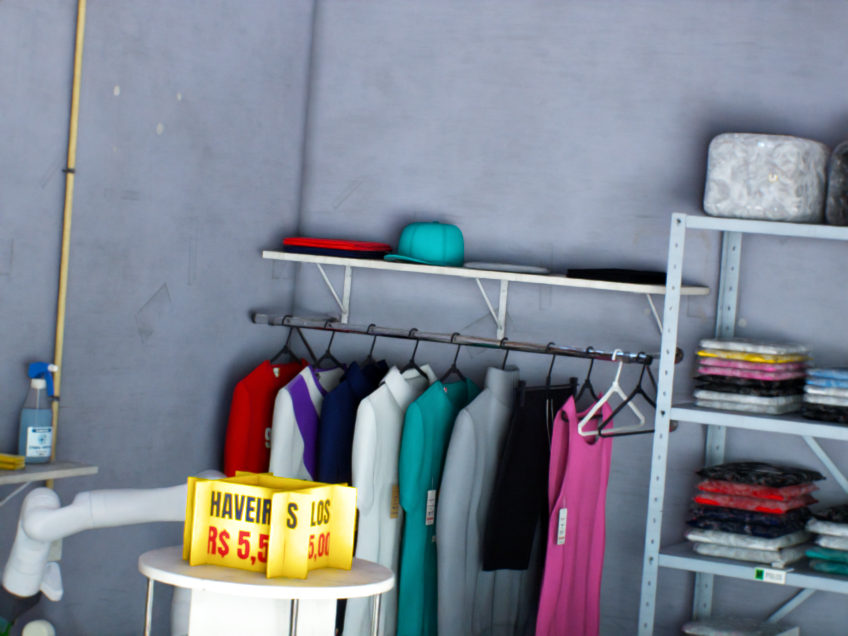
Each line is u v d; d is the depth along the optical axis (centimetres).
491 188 615.4
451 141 620.8
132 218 571.1
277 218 632.4
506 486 557.2
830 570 536.5
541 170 608.5
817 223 554.0
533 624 610.9
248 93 613.5
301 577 312.6
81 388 558.5
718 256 585.7
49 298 543.8
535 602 610.5
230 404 619.6
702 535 550.8
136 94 567.8
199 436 607.3
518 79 611.3
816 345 573.9
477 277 596.5
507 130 613.0
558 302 606.6
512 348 576.4
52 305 545.1
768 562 544.2
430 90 623.6
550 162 607.2
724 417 540.0
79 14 542.1
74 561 562.4
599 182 600.8
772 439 579.5
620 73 597.7
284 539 313.6
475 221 617.7
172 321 591.1
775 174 536.8
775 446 579.1
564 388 582.3
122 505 426.0
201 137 595.3
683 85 589.6
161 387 589.3
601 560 580.7
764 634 558.8
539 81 608.5
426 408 570.8
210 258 604.3
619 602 599.3
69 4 540.4
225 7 599.8
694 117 588.3
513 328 612.7
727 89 584.1
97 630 573.8
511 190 612.6
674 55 590.7
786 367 552.1
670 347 545.9
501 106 613.7
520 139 611.2
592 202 601.8
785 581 533.4
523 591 597.3
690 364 589.5
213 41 596.2
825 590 529.0
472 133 617.8
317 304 640.8
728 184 542.5
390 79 629.3
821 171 550.4
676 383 591.3
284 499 312.6
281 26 625.2
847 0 569.3
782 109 577.4
